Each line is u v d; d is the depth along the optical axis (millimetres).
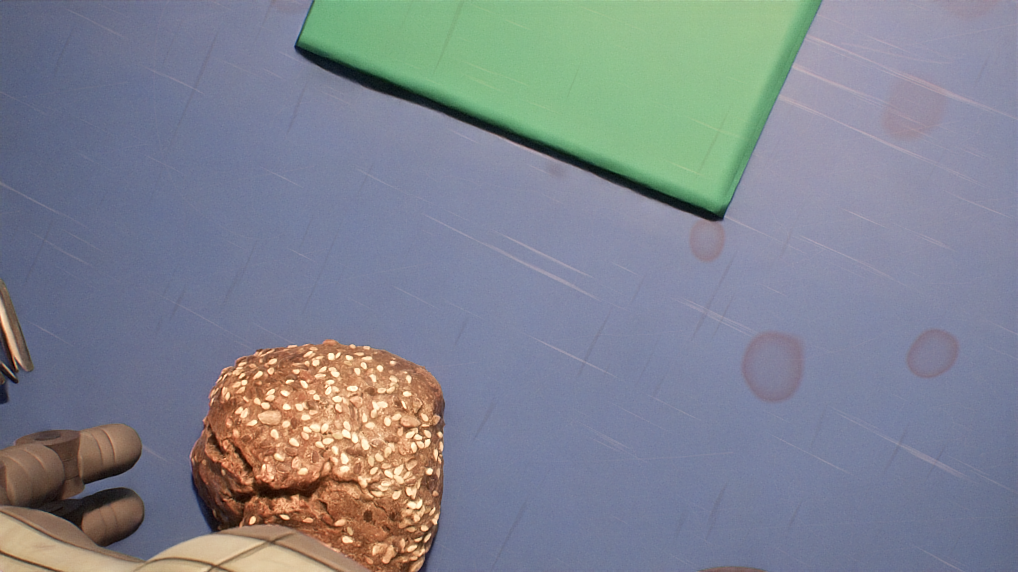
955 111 330
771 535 342
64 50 404
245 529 145
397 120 373
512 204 363
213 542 140
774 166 343
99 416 399
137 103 397
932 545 331
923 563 331
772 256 343
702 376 348
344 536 342
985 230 328
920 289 332
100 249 400
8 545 164
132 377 396
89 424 400
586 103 353
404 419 339
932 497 331
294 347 368
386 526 342
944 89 331
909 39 334
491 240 364
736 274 345
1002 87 327
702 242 348
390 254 373
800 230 341
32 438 261
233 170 387
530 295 361
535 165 361
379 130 374
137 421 395
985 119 328
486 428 364
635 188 353
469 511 365
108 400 398
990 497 327
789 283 341
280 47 383
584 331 357
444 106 369
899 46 334
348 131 377
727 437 345
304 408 340
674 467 349
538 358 360
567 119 355
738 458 345
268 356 361
